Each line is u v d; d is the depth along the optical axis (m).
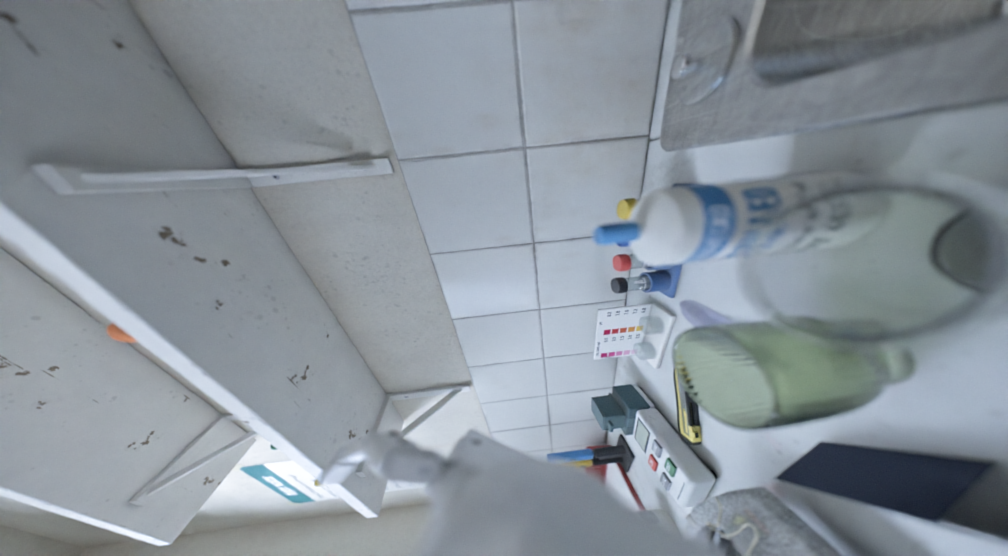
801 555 0.203
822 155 0.185
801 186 0.160
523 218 0.396
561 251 0.431
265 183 0.337
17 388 0.352
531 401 0.654
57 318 0.396
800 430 0.237
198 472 0.526
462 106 0.314
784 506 0.231
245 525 0.933
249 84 0.292
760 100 0.213
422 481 0.120
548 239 0.418
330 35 0.276
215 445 0.564
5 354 0.349
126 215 0.218
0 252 0.360
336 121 0.317
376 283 0.443
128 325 0.215
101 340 0.434
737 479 0.321
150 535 0.444
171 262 0.242
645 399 0.482
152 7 0.256
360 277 0.434
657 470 0.429
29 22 0.187
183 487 0.499
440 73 0.296
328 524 0.922
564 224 0.406
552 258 0.437
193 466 0.482
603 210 0.399
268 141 0.322
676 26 0.278
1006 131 0.121
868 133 0.162
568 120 0.331
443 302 0.476
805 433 0.233
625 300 0.500
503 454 0.154
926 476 0.152
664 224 0.166
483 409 0.656
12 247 0.364
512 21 0.277
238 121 0.309
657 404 0.468
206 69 0.283
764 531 0.225
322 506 0.900
